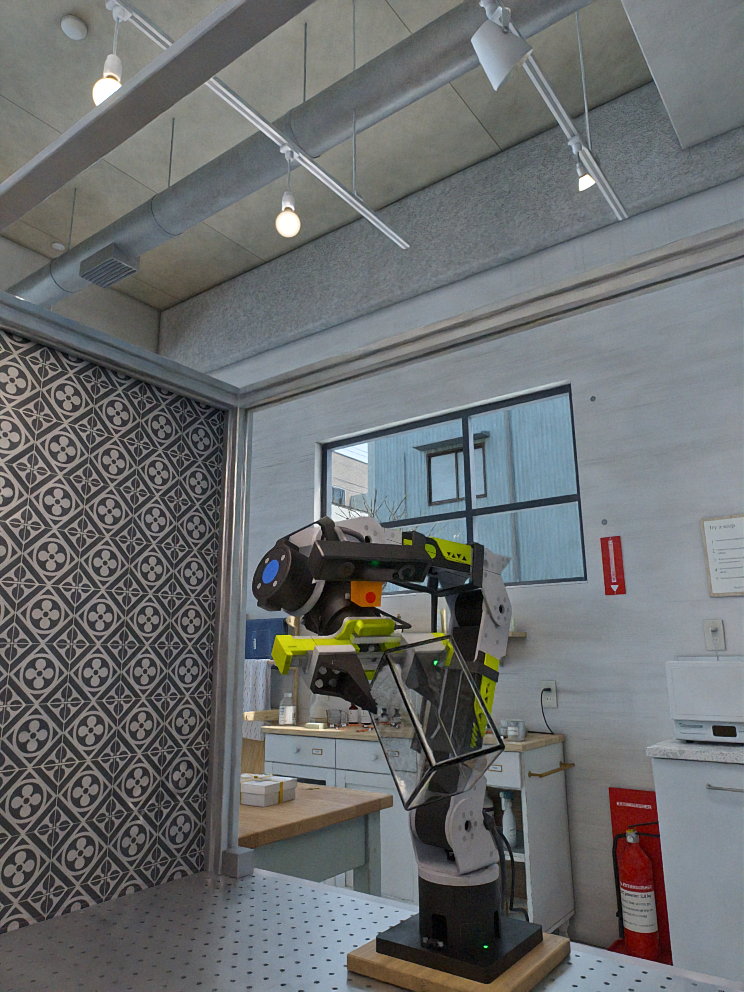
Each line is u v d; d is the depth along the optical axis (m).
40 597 0.984
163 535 1.171
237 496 1.269
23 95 3.382
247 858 1.112
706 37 2.580
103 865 1.000
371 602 0.677
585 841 2.933
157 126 3.584
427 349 1.070
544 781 2.851
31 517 0.991
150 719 1.098
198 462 1.258
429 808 0.799
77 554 1.040
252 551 4.474
